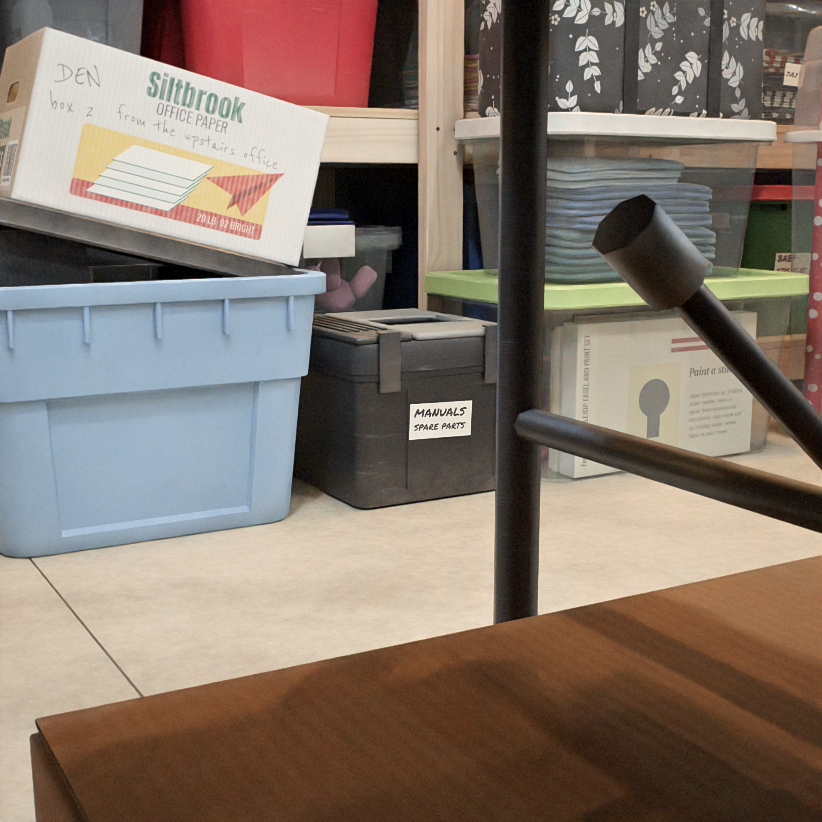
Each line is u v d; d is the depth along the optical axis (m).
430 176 2.424
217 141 1.780
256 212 1.829
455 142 2.441
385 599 1.583
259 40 2.297
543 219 0.612
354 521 1.952
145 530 1.829
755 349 0.368
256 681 0.446
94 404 1.751
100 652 1.399
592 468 2.234
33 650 1.404
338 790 0.364
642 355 2.252
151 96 1.722
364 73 2.423
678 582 1.649
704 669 0.457
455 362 2.044
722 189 3.048
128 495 1.812
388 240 2.900
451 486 2.091
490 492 2.138
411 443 2.032
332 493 2.096
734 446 2.417
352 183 3.063
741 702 0.428
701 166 2.835
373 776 0.373
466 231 2.600
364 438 1.988
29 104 1.640
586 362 2.186
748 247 3.047
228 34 2.259
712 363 2.348
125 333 1.730
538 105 0.596
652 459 0.533
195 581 1.654
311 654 1.396
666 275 0.339
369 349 1.956
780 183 3.828
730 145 2.870
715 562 1.736
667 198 2.524
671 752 0.390
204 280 1.764
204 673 1.340
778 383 0.374
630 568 1.710
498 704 0.426
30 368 1.674
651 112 2.237
